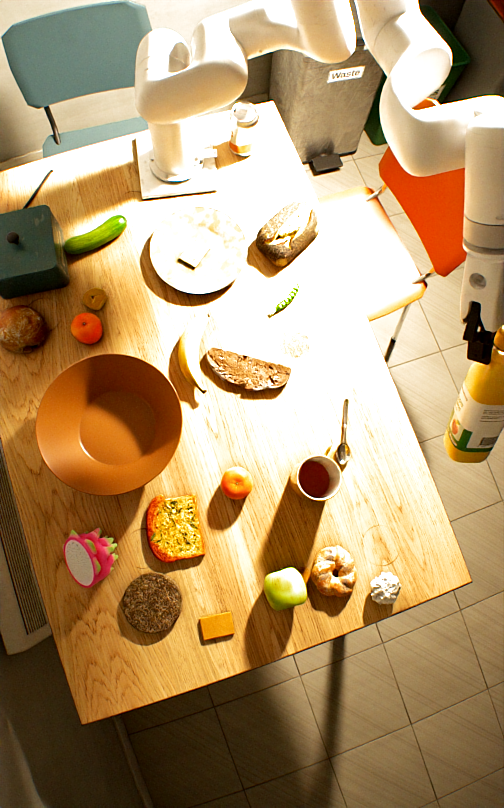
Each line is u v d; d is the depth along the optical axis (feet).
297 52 4.709
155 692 2.757
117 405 3.087
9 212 3.035
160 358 3.189
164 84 2.387
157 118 2.578
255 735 4.885
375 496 3.076
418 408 5.744
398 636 5.188
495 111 1.565
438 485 5.561
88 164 3.473
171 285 3.230
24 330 2.990
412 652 5.152
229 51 2.309
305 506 3.039
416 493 3.095
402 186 4.237
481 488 5.582
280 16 2.276
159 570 2.909
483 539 5.456
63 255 3.210
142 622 2.798
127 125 4.684
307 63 4.682
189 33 5.064
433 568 3.000
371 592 2.878
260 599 2.906
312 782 4.802
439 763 4.901
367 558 2.992
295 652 2.853
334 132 5.894
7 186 3.402
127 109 5.853
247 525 2.994
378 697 5.032
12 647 3.111
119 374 3.021
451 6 5.638
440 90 5.667
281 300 3.324
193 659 2.811
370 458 3.127
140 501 2.989
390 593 2.806
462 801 4.812
